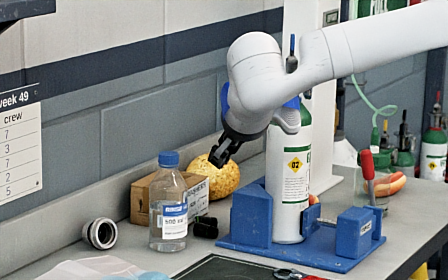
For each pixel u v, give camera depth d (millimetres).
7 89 1801
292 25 2236
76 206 1972
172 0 2218
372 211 1939
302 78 1404
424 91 3767
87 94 2003
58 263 1883
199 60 2352
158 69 2208
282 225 1957
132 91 2135
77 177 2014
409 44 1404
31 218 1860
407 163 3110
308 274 1859
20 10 1490
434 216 2179
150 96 2198
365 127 3310
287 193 1941
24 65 1835
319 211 1984
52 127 1925
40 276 1800
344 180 2408
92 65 2003
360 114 3256
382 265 1910
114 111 2091
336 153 2679
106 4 2013
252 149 2574
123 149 2138
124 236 2023
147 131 2207
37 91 1861
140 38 2132
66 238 1960
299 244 1975
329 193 2312
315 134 2283
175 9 2233
